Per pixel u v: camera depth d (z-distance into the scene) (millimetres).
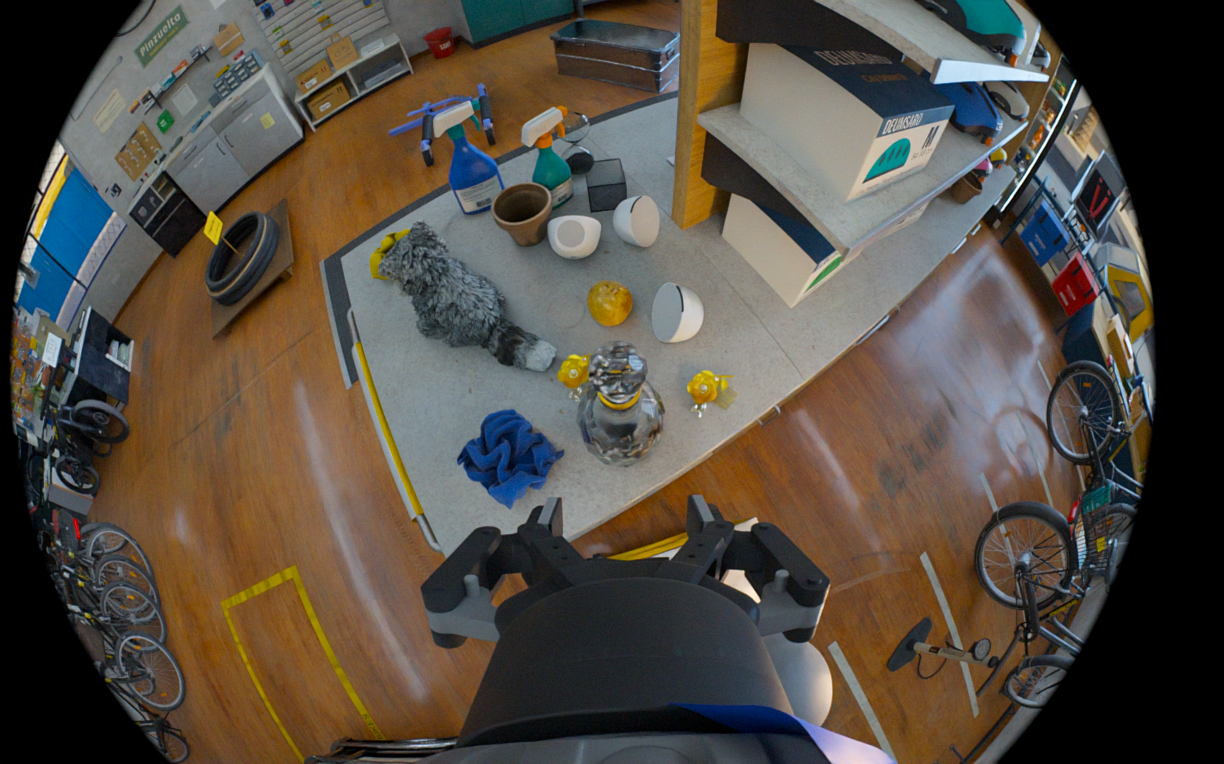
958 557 1151
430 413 724
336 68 2457
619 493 643
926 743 744
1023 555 807
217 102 1948
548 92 2458
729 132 528
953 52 188
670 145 921
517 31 2935
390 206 2178
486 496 660
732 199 697
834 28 261
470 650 1298
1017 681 597
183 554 1475
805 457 1452
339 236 2150
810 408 1520
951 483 1291
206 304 2173
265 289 2095
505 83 2579
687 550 140
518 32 2949
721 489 1451
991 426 1336
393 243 858
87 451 1469
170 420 1843
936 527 1236
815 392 1541
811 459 1445
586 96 2394
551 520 185
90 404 1333
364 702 1193
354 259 889
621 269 794
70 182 982
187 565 1447
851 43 258
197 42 1341
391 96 2777
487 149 2263
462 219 889
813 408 1518
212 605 1355
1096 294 850
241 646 1268
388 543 1481
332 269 2049
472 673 1258
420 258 630
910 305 1631
